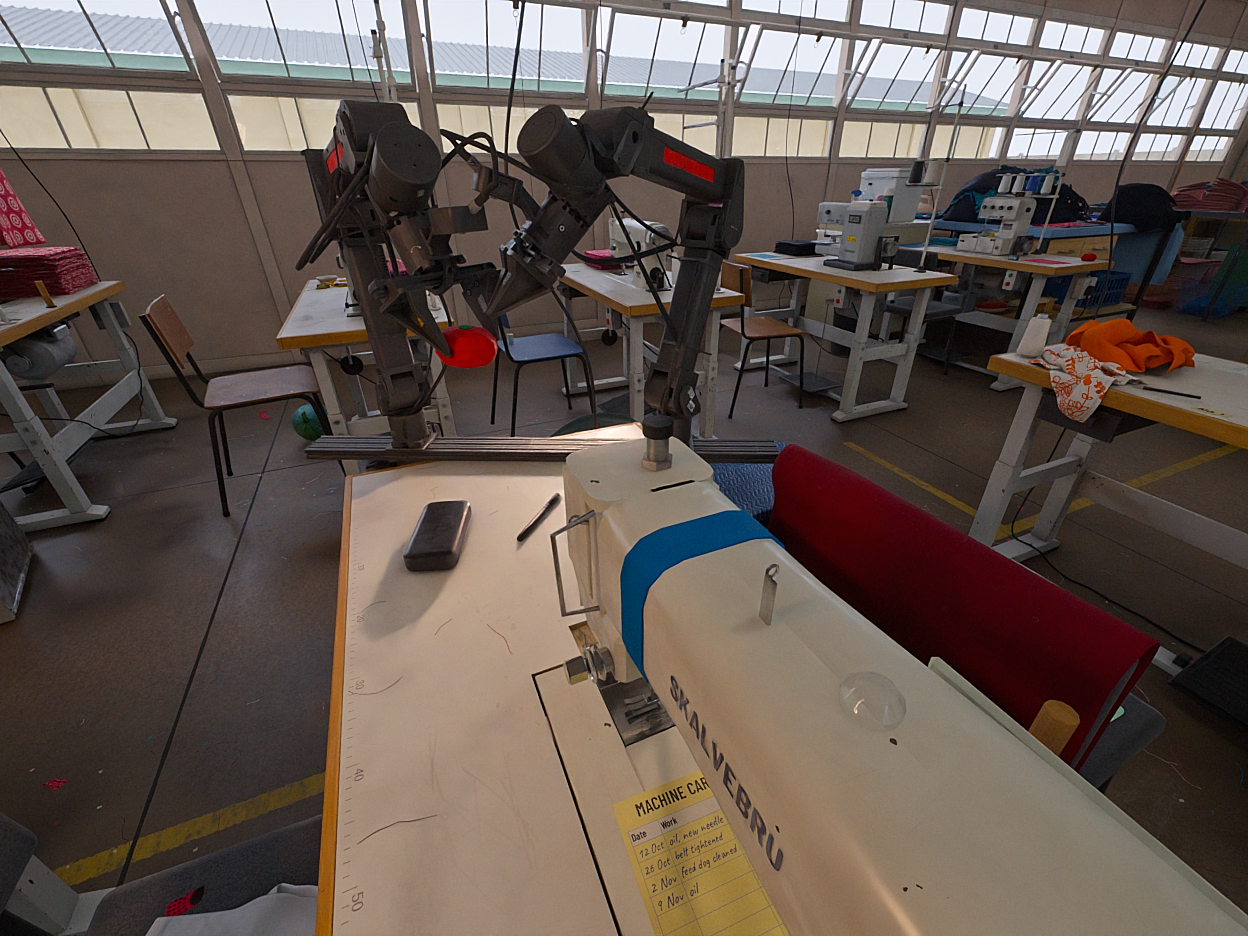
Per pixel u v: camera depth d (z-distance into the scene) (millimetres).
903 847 163
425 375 872
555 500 820
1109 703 531
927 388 3382
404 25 3176
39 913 884
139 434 2826
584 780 444
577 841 404
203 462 2544
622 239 2526
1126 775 1201
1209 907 150
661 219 4545
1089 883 153
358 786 441
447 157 590
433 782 443
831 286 4374
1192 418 1123
